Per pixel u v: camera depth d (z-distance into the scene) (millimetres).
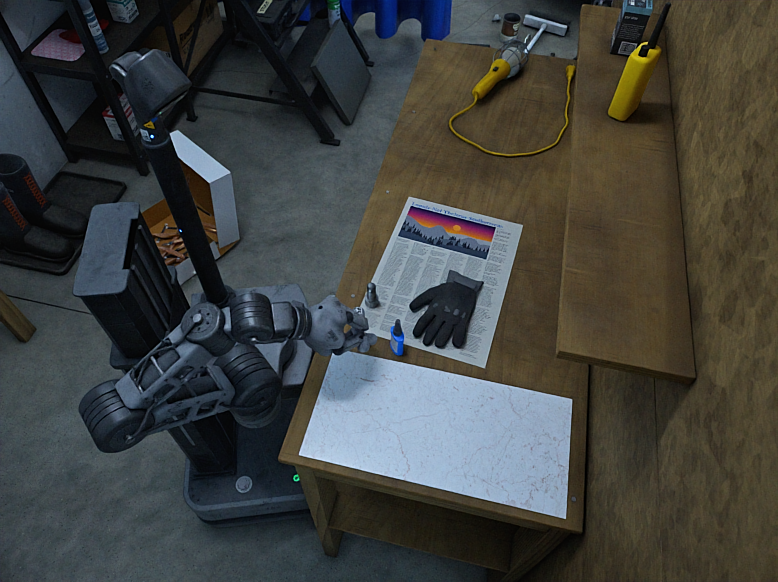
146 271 1120
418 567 1800
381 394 1163
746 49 739
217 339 971
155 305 1142
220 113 3091
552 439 1112
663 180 895
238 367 1141
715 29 867
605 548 899
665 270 791
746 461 551
